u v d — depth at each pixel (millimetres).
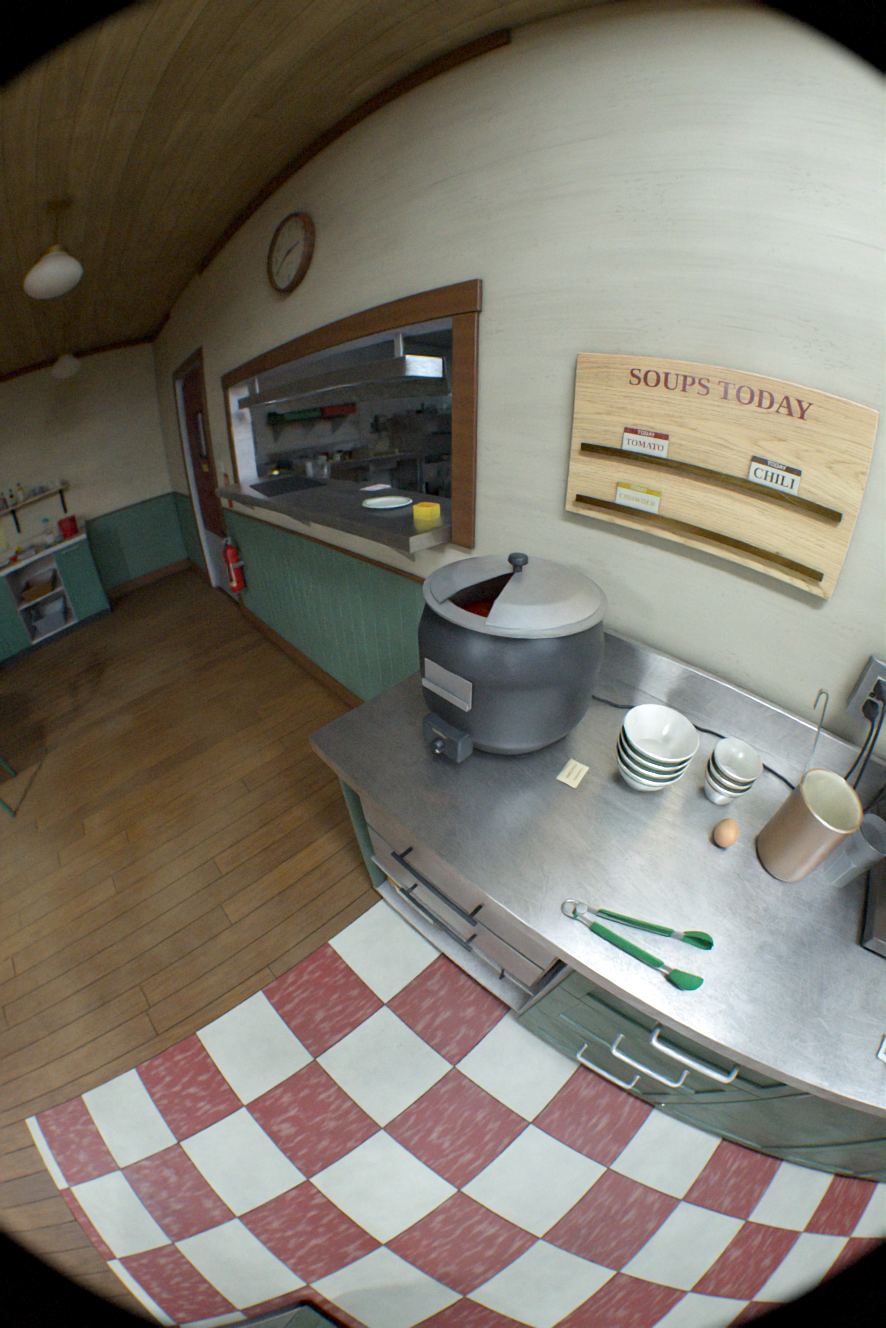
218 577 3526
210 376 1962
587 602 622
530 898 518
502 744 673
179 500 3593
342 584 1748
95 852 1302
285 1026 903
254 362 1509
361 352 4536
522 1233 334
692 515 678
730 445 565
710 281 434
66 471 2662
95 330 1882
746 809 610
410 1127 661
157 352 2712
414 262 796
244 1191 378
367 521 1203
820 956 349
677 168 312
